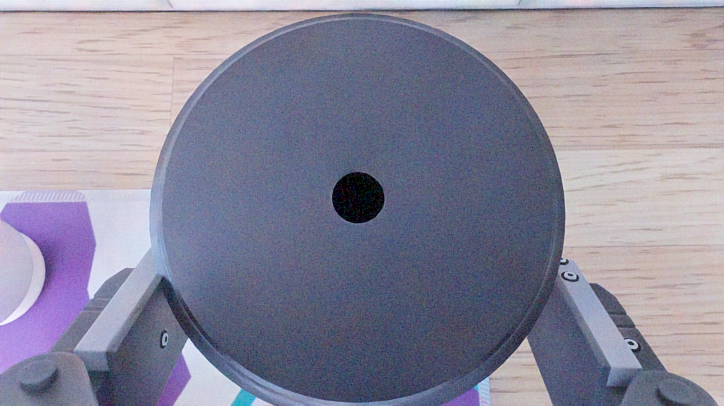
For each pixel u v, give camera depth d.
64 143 0.226
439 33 0.120
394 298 0.104
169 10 0.251
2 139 0.226
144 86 0.231
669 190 0.226
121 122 0.228
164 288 0.109
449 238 0.106
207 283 0.104
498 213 0.107
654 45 0.239
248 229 0.106
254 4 0.230
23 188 0.222
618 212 0.224
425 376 0.101
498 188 0.108
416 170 0.109
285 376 0.101
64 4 0.230
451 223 0.107
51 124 0.227
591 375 0.093
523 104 0.116
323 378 0.101
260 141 0.109
